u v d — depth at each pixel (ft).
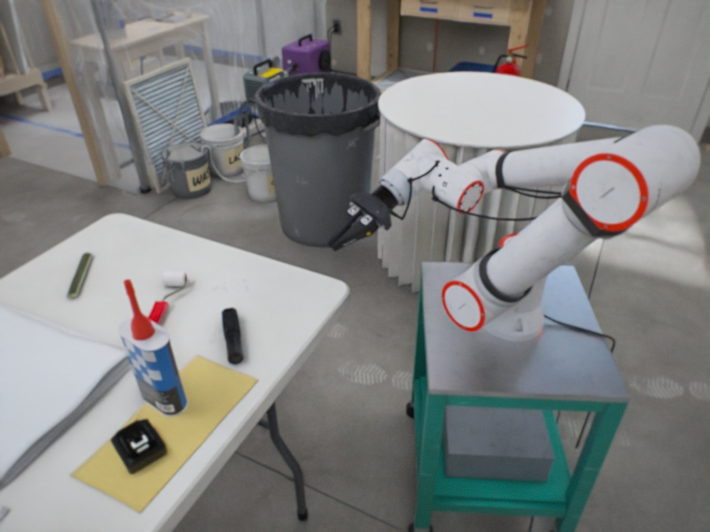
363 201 3.938
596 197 2.693
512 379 3.920
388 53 14.019
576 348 4.167
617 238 9.148
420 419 5.371
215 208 9.952
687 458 5.815
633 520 5.274
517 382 3.898
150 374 3.063
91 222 9.574
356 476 5.643
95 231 4.870
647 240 9.099
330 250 8.883
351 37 14.513
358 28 12.287
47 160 11.515
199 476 2.955
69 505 2.817
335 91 9.025
